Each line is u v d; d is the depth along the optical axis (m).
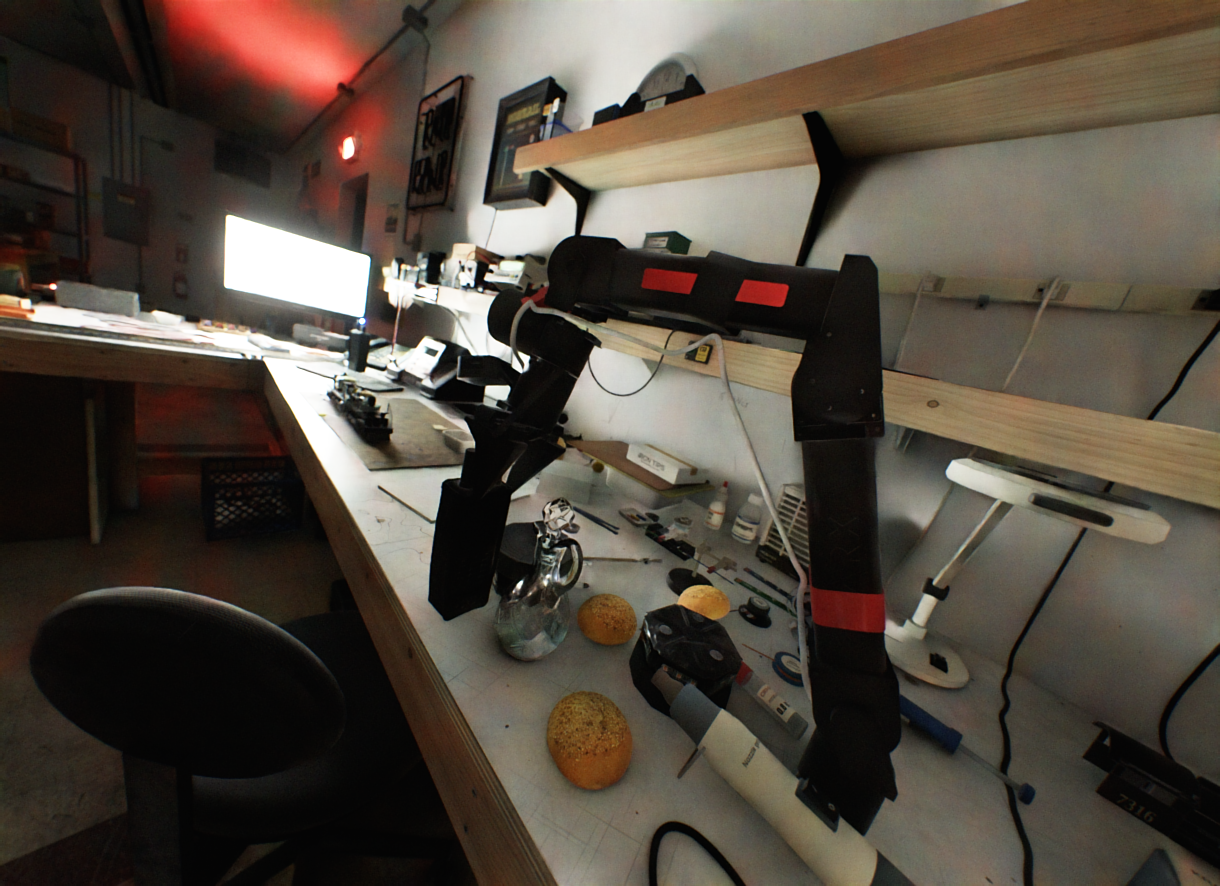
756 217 0.947
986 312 0.669
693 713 0.338
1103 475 0.389
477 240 1.893
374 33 2.462
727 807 0.323
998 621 0.655
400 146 2.636
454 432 0.998
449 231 2.106
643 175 1.121
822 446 0.305
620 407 1.243
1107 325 0.580
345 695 0.717
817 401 0.289
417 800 1.027
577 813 0.292
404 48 2.532
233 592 1.506
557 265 0.375
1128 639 0.564
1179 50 0.456
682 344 0.728
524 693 0.377
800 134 0.773
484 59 1.867
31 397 1.336
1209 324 0.521
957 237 0.696
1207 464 0.349
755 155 0.882
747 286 0.317
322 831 0.806
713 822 0.310
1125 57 0.479
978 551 0.672
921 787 0.388
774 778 0.302
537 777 0.309
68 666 0.414
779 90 0.661
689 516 0.945
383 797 1.015
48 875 0.765
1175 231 0.540
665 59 1.089
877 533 0.298
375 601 0.511
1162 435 0.365
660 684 0.365
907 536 0.740
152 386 3.271
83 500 1.492
